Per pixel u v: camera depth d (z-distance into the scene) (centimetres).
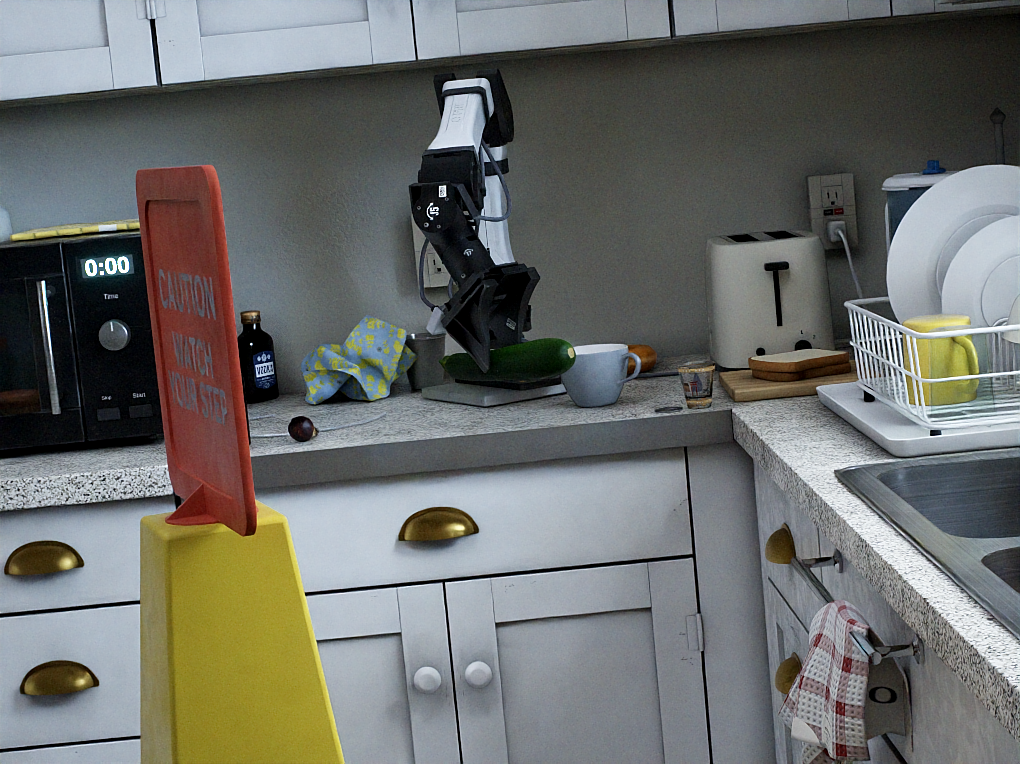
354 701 267.4
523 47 284.2
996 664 137.2
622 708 268.8
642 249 320.5
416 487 263.4
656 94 317.6
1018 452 211.4
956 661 147.6
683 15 284.4
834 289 322.4
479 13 283.4
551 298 321.0
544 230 319.6
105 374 276.4
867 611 192.6
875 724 181.2
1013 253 242.7
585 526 264.8
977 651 141.0
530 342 257.8
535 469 263.6
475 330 259.1
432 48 283.8
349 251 319.0
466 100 276.3
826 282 288.0
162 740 147.0
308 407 302.3
